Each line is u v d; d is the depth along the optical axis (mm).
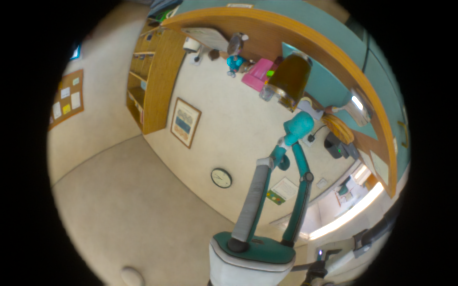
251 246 54
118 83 707
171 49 530
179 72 807
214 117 845
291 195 788
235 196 1106
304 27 54
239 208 1169
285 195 816
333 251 173
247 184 964
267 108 641
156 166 1477
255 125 725
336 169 523
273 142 712
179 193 1373
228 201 1200
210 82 733
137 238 591
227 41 217
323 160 568
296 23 56
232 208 1230
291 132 92
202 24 144
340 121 226
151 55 511
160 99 846
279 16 59
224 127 841
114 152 1104
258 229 1213
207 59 652
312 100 343
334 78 103
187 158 1220
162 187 1293
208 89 765
